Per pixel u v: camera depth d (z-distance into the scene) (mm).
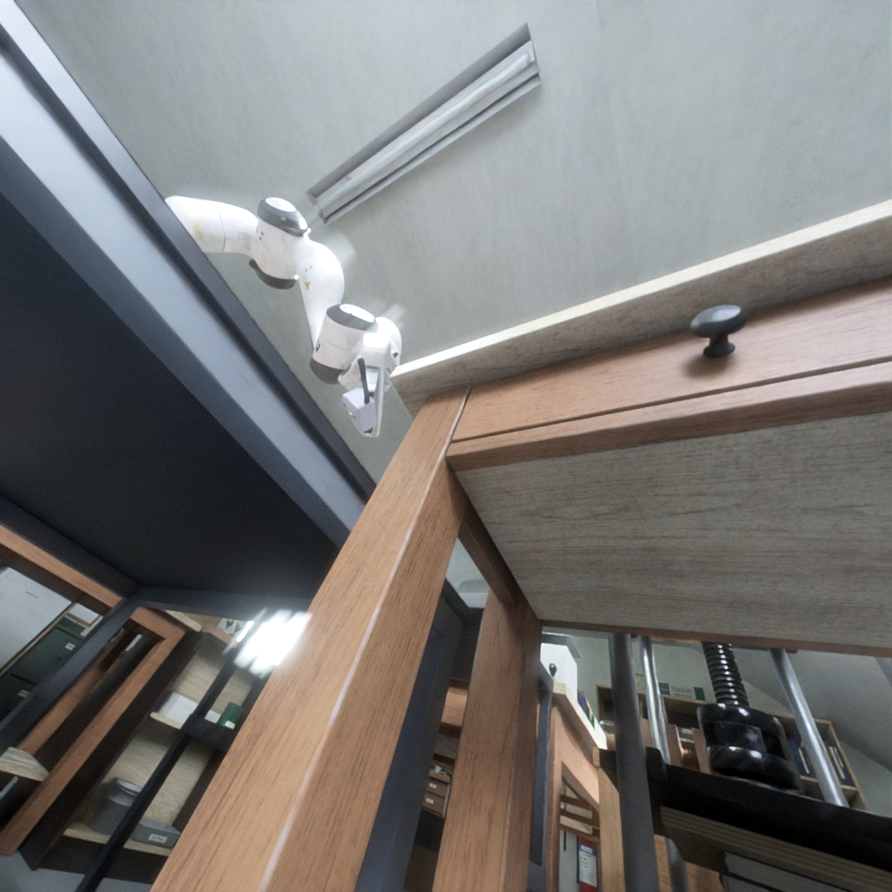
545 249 1795
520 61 1342
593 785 1218
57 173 250
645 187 1496
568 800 1298
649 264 1676
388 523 280
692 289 295
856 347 215
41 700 977
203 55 1687
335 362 749
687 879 686
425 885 945
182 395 434
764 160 1201
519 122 1519
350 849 173
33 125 243
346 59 1549
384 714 208
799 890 425
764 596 325
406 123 1590
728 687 647
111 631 1123
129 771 1660
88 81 1905
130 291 281
